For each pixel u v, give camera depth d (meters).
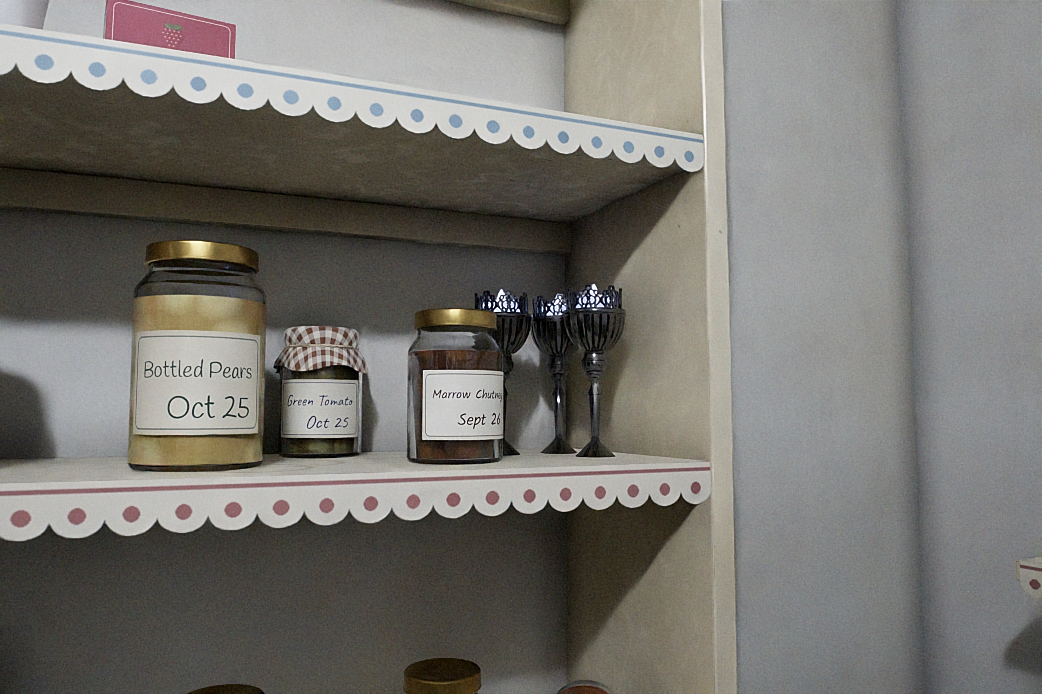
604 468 0.624
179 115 0.578
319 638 0.787
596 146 0.644
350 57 0.845
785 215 1.068
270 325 0.791
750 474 1.012
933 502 1.104
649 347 0.757
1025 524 0.981
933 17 1.126
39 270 0.714
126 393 0.735
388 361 0.836
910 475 1.124
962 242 1.076
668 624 0.713
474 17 0.906
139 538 0.730
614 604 0.801
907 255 1.155
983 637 1.027
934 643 1.094
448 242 0.857
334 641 0.792
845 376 1.089
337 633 0.794
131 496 0.491
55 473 0.536
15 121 0.587
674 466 0.650
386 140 0.635
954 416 1.079
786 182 1.073
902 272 1.148
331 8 0.840
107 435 0.726
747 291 1.032
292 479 0.530
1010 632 0.993
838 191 1.110
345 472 0.551
